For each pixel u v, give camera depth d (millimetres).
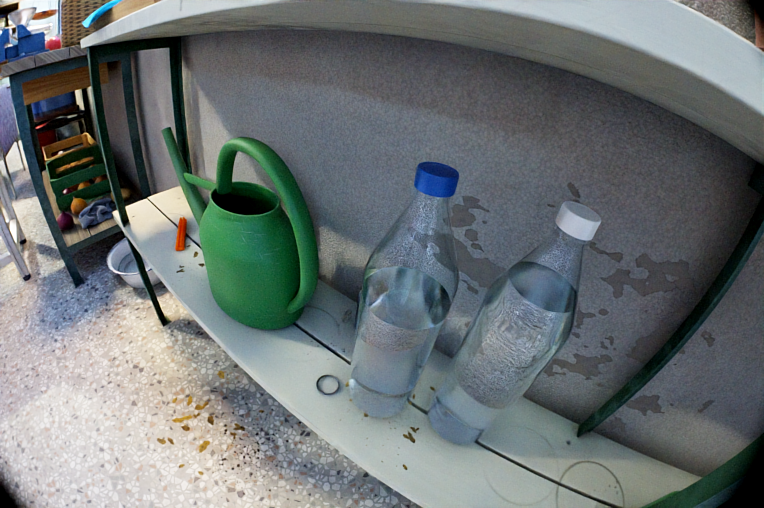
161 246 587
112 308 819
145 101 814
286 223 422
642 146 228
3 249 874
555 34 93
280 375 401
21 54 445
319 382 402
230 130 586
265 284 409
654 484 264
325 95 418
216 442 582
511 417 380
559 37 96
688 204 216
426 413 386
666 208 232
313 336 470
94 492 385
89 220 892
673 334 248
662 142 214
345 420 361
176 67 585
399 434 352
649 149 225
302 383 397
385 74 355
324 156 467
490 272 383
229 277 409
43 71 514
